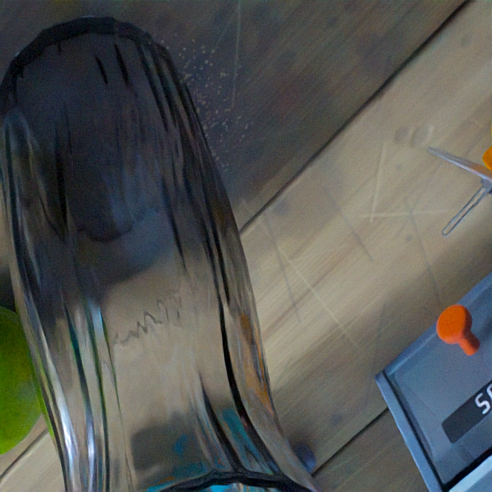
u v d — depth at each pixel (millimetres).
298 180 389
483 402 408
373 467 504
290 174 386
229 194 385
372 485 513
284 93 364
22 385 356
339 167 389
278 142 376
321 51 358
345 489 509
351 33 357
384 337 451
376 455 499
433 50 369
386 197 404
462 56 373
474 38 370
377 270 426
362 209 405
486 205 419
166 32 339
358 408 475
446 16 362
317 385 459
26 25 326
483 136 398
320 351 446
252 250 403
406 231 417
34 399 364
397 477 514
